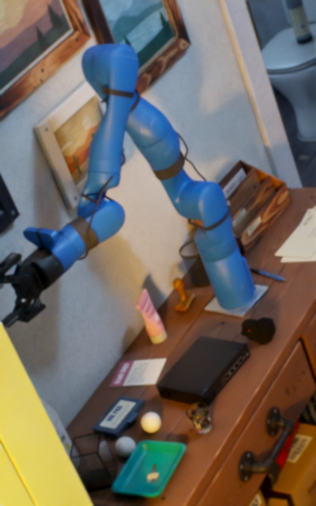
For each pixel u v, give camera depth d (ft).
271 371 7.959
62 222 8.119
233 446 7.545
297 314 8.394
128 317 8.811
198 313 8.869
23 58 7.693
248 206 9.554
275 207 9.666
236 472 7.558
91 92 8.267
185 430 7.689
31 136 7.822
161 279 9.177
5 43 7.542
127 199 8.768
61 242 7.260
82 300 8.329
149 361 8.525
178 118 9.334
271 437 7.951
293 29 16.257
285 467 9.460
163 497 7.185
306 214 9.577
